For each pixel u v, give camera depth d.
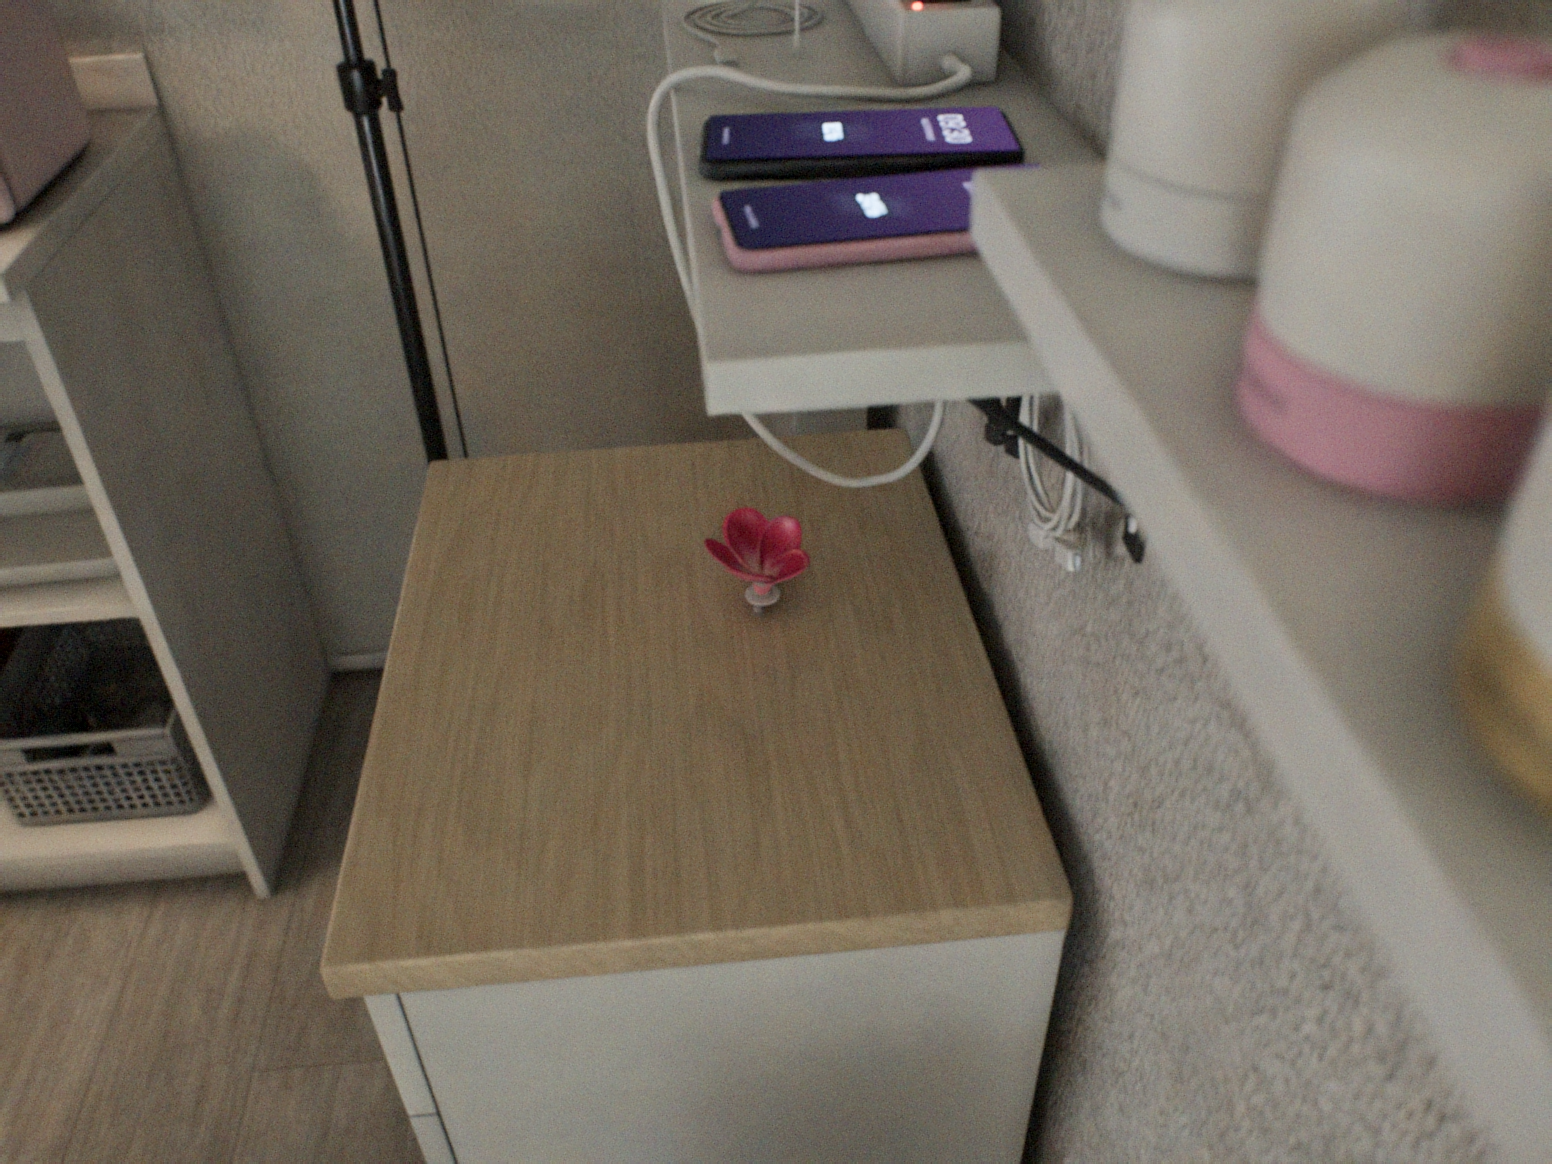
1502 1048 0.154
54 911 1.660
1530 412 0.220
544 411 1.800
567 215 1.631
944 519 1.032
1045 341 0.325
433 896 0.693
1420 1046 0.380
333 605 1.969
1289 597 0.214
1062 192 0.367
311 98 1.512
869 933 0.681
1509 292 0.206
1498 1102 0.156
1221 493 0.240
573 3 1.477
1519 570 0.171
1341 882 0.422
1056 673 0.743
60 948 1.612
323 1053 1.485
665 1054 0.739
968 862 0.704
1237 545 0.226
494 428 1.809
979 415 0.884
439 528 0.978
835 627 0.871
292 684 1.831
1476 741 0.186
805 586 0.908
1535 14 0.295
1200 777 0.538
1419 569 0.220
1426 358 0.217
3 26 1.171
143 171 1.429
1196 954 0.557
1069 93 0.638
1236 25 0.281
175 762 1.575
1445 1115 0.369
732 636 0.866
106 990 1.560
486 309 1.698
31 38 1.224
